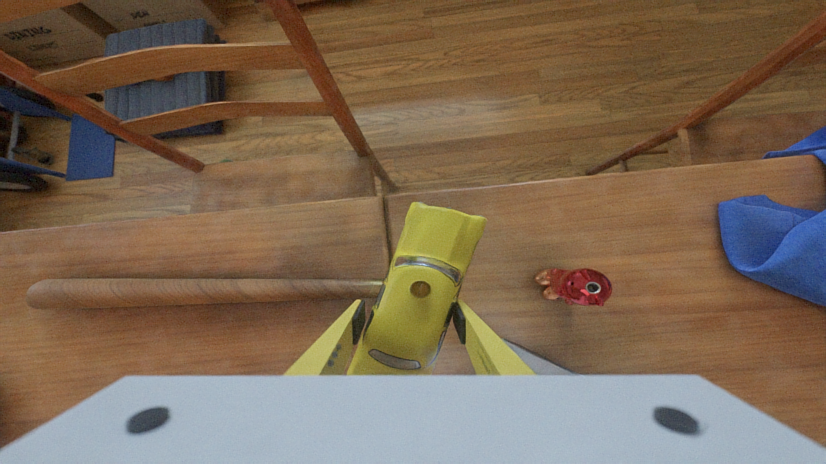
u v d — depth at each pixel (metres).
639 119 1.132
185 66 0.464
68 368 0.386
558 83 1.189
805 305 0.322
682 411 0.057
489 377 0.072
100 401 0.064
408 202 0.384
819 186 0.341
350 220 0.385
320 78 0.469
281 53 0.430
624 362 0.328
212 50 0.431
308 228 0.389
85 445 0.052
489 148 1.168
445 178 1.164
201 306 0.384
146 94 1.216
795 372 0.312
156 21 1.333
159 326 0.384
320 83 0.478
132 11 1.277
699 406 0.061
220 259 0.393
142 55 0.439
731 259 0.326
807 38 0.438
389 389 0.068
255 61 0.448
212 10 1.315
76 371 0.384
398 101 1.242
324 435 0.054
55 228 0.426
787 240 0.313
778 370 0.313
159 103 1.202
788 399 0.308
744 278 0.332
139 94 1.221
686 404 0.062
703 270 0.337
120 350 0.384
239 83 1.333
